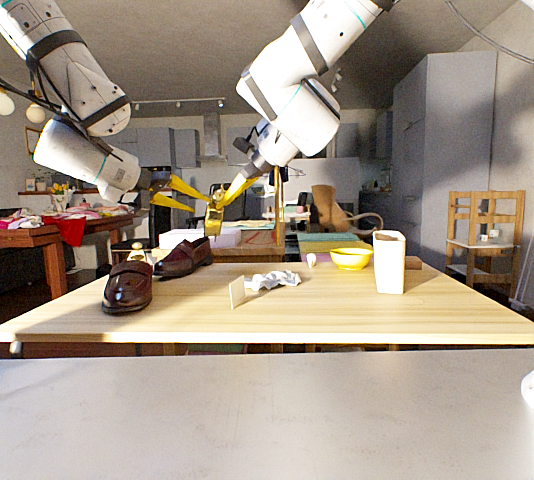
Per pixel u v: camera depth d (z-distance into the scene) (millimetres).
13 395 412
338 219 3614
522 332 563
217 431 341
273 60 631
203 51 3670
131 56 3755
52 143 695
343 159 4721
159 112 6384
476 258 3333
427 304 708
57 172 4756
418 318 634
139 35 3263
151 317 673
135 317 675
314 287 852
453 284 848
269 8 2837
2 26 562
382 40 3506
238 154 6470
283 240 1387
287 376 439
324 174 4772
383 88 5200
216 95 5354
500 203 3083
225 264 1147
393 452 309
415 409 368
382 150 5649
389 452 309
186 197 5055
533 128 2653
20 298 3285
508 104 2950
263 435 334
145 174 834
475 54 3078
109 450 320
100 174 762
